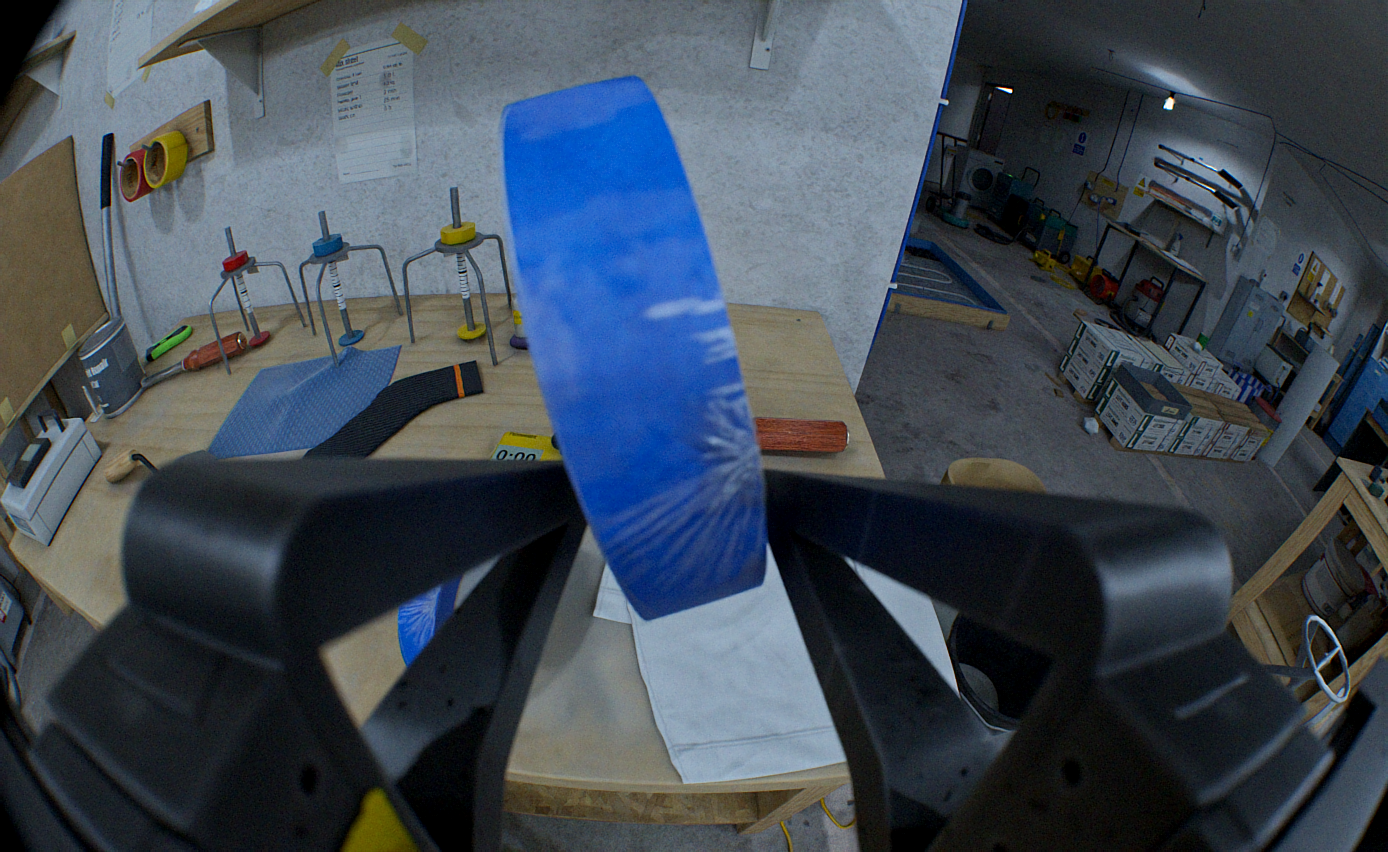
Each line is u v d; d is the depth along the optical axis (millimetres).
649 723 288
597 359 57
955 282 3262
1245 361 3122
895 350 2409
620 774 260
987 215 6139
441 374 513
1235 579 1507
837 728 62
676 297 57
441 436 448
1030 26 2847
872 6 450
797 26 471
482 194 584
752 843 824
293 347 530
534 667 64
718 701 303
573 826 796
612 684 304
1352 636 898
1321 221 2175
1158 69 2241
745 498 69
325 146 475
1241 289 2728
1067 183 4762
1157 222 3458
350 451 404
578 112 60
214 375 462
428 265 642
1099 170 4181
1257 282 2643
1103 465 1967
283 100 400
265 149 441
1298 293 2736
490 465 57
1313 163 1622
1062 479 1840
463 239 481
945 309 2757
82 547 209
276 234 542
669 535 69
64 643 449
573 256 55
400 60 424
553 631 325
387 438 430
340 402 461
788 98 539
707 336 59
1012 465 1244
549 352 55
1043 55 3715
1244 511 1900
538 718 277
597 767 261
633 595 76
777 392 574
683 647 329
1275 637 1007
